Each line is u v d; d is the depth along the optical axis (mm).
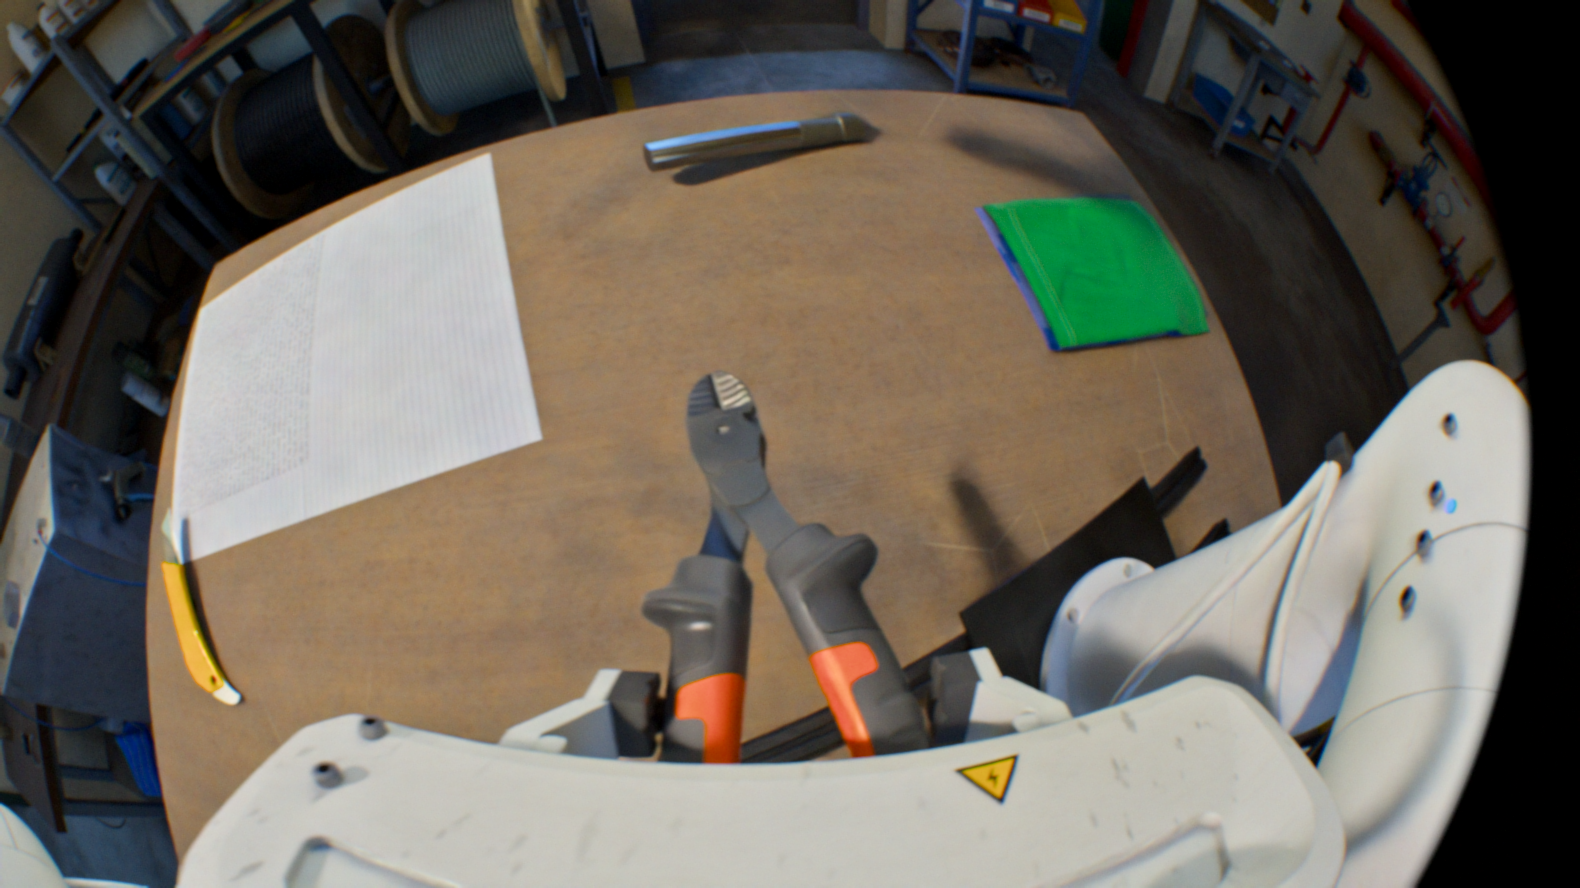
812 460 340
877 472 330
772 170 431
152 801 874
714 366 374
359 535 378
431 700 327
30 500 455
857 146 429
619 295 408
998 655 252
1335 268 804
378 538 374
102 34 803
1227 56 811
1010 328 344
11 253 795
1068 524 289
